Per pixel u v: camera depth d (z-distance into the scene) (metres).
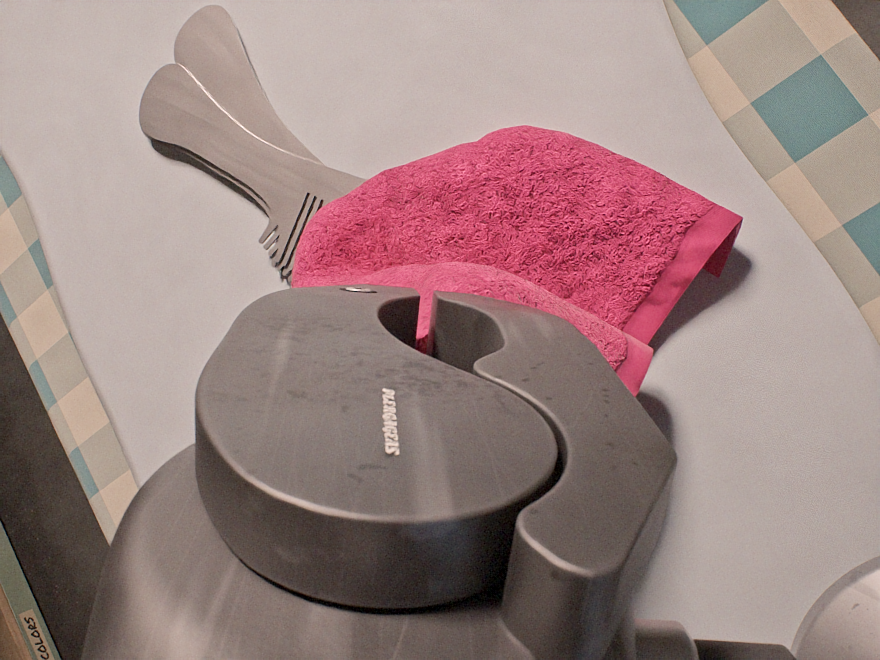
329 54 0.289
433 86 0.272
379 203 0.252
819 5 0.227
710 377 0.238
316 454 0.078
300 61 0.294
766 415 0.232
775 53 0.231
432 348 0.165
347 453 0.079
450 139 0.270
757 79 0.233
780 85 0.230
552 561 0.065
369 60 0.282
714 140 0.236
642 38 0.244
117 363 0.330
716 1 0.237
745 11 0.234
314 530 0.069
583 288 0.244
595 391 0.104
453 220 0.245
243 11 0.304
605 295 0.243
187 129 0.306
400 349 0.111
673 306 0.236
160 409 0.322
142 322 0.325
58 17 0.342
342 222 0.255
